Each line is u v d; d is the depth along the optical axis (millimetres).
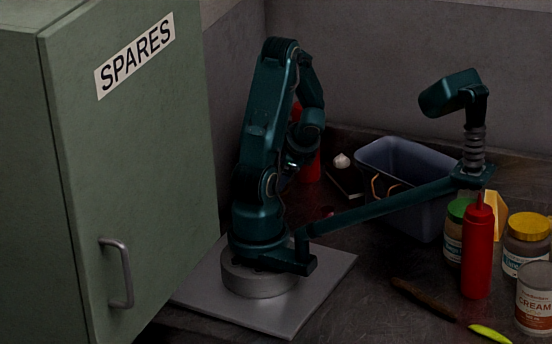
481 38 2111
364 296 1956
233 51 2169
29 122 1273
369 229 2146
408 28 2165
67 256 1360
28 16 1249
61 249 1358
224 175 2226
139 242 1478
